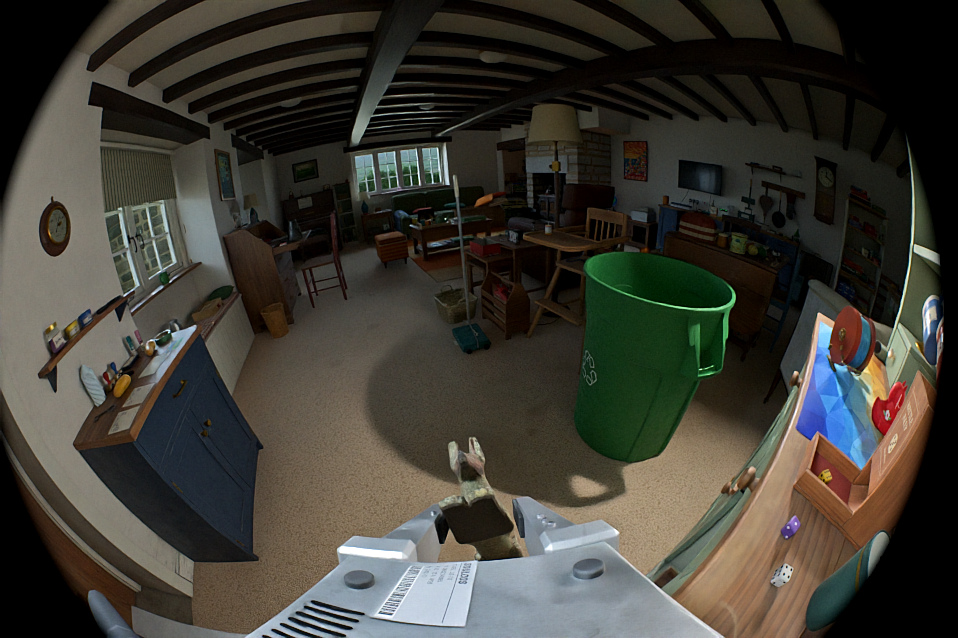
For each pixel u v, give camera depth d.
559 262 1.795
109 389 0.489
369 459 1.254
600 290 0.927
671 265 1.147
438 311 2.553
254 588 0.597
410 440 1.358
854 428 0.124
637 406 0.950
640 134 3.660
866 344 0.152
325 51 1.215
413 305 2.766
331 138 4.254
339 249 5.305
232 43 0.755
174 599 0.358
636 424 0.985
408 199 5.745
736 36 0.589
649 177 3.850
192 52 0.558
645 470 1.041
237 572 0.634
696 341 0.711
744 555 0.111
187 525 0.526
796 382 0.381
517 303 2.012
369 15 1.008
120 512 0.339
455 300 2.637
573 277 2.751
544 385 1.645
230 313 1.955
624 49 1.396
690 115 2.526
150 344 0.728
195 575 0.530
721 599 0.088
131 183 0.907
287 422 1.460
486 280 2.273
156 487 0.441
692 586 0.113
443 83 2.342
